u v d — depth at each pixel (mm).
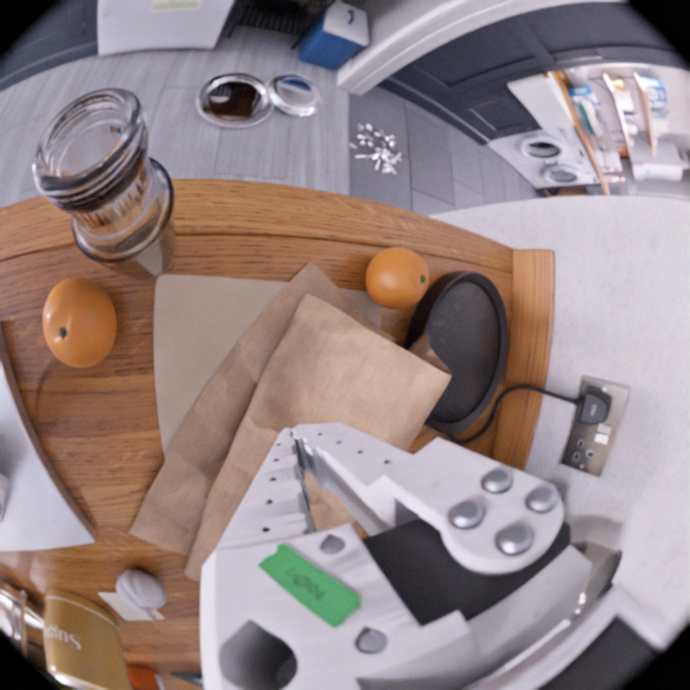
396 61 814
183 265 162
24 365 102
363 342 168
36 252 99
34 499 91
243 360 191
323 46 815
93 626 80
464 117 1417
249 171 969
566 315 323
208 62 714
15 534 67
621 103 711
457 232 295
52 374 118
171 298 160
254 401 185
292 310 205
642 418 213
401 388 152
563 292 323
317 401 176
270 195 184
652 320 201
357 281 234
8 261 83
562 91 936
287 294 201
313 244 209
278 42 835
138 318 151
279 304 199
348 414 161
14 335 95
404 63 831
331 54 883
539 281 341
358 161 1215
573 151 1380
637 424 219
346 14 679
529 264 351
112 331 120
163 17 334
